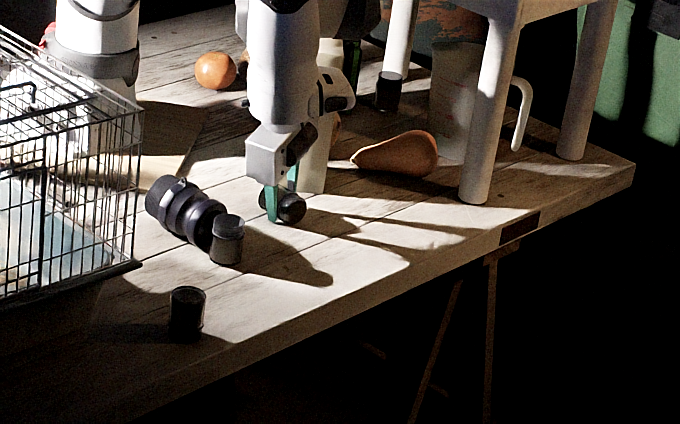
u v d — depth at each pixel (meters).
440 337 2.212
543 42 3.904
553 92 3.958
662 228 2.897
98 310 1.768
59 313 1.679
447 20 2.744
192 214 1.895
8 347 1.649
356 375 2.702
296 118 1.879
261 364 3.119
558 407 3.147
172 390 1.685
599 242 2.922
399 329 2.243
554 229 3.022
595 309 3.036
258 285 1.865
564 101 3.982
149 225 1.962
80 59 2.048
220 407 2.981
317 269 1.919
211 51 2.506
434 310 2.202
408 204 2.113
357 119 2.344
